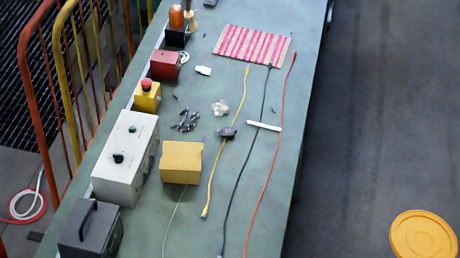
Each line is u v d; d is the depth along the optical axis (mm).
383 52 3798
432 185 3088
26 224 2924
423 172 3145
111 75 3650
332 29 3955
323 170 3153
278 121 2107
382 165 3177
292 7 2558
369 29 3955
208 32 2443
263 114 2130
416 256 2452
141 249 1759
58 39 2259
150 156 1941
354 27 3969
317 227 2915
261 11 2539
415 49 3818
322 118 3408
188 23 2382
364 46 3837
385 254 2814
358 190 3066
